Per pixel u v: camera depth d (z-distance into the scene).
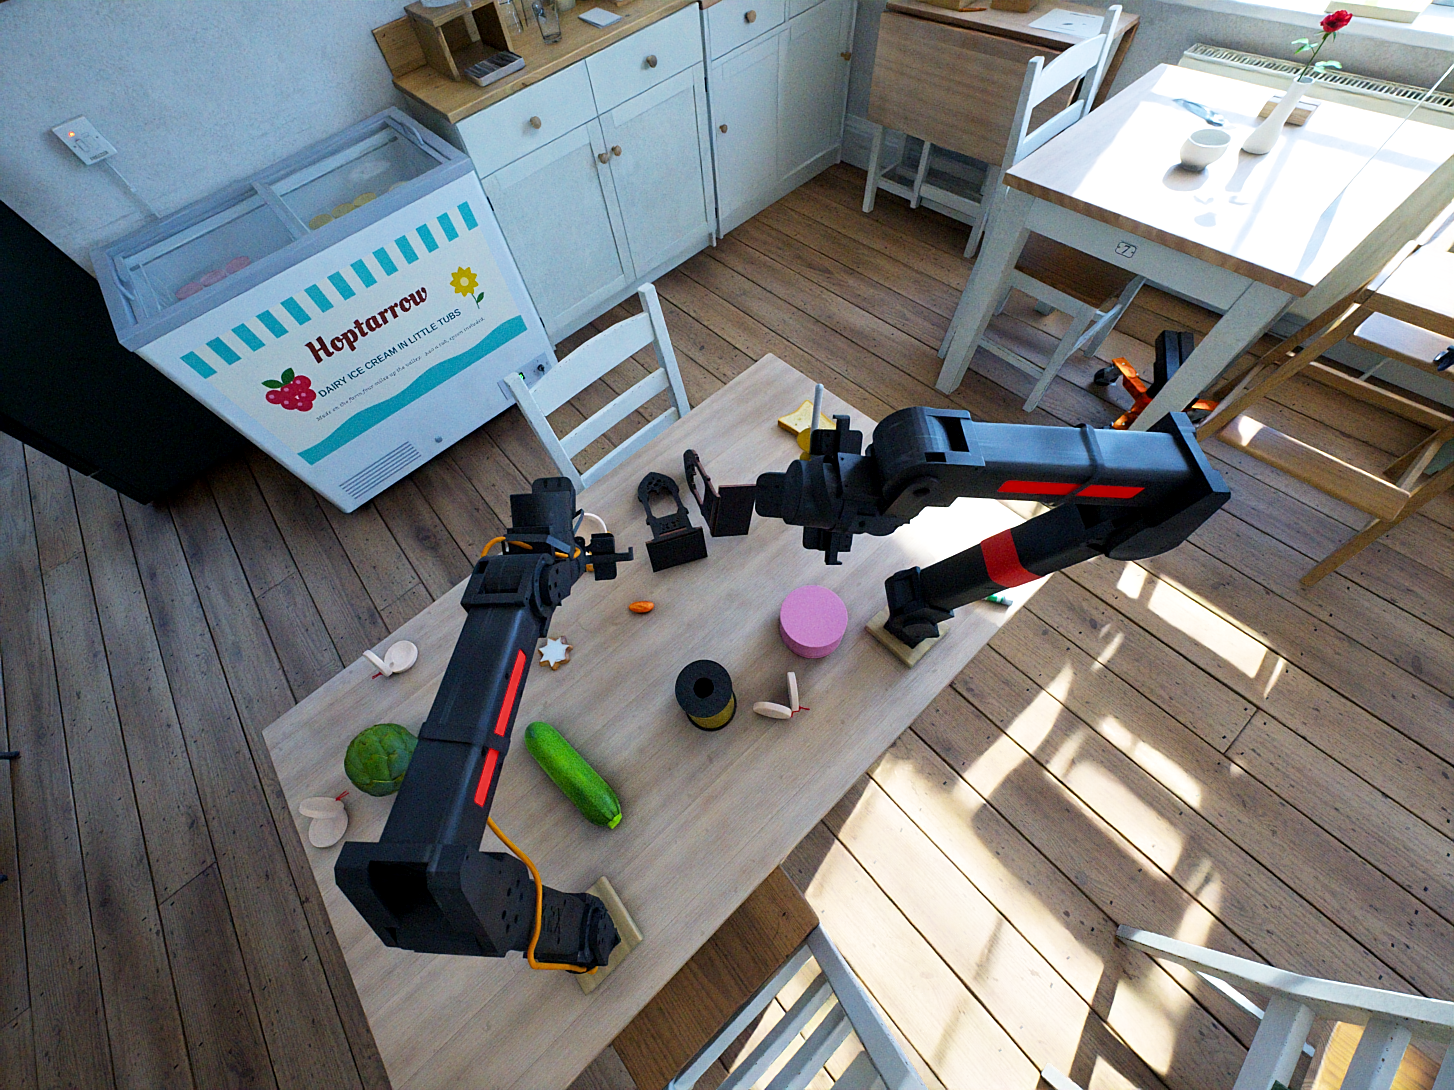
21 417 1.792
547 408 1.068
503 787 0.782
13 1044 1.353
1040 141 1.507
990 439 0.431
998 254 1.504
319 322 1.535
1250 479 1.667
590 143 1.901
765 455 1.013
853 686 0.788
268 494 2.176
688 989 0.876
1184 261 1.196
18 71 1.324
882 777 1.397
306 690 1.729
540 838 0.743
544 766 0.748
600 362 1.092
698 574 0.910
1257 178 1.214
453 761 0.364
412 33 1.726
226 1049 1.292
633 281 2.398
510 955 0.681
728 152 2.342
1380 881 1.176
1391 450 1.655
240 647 1.839
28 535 2.239
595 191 2.029
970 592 0.629
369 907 0.337
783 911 0.910
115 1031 1.339
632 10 1.795
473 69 1.683
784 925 0.901
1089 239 1.314
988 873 1.271
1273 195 1.181
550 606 0.495
